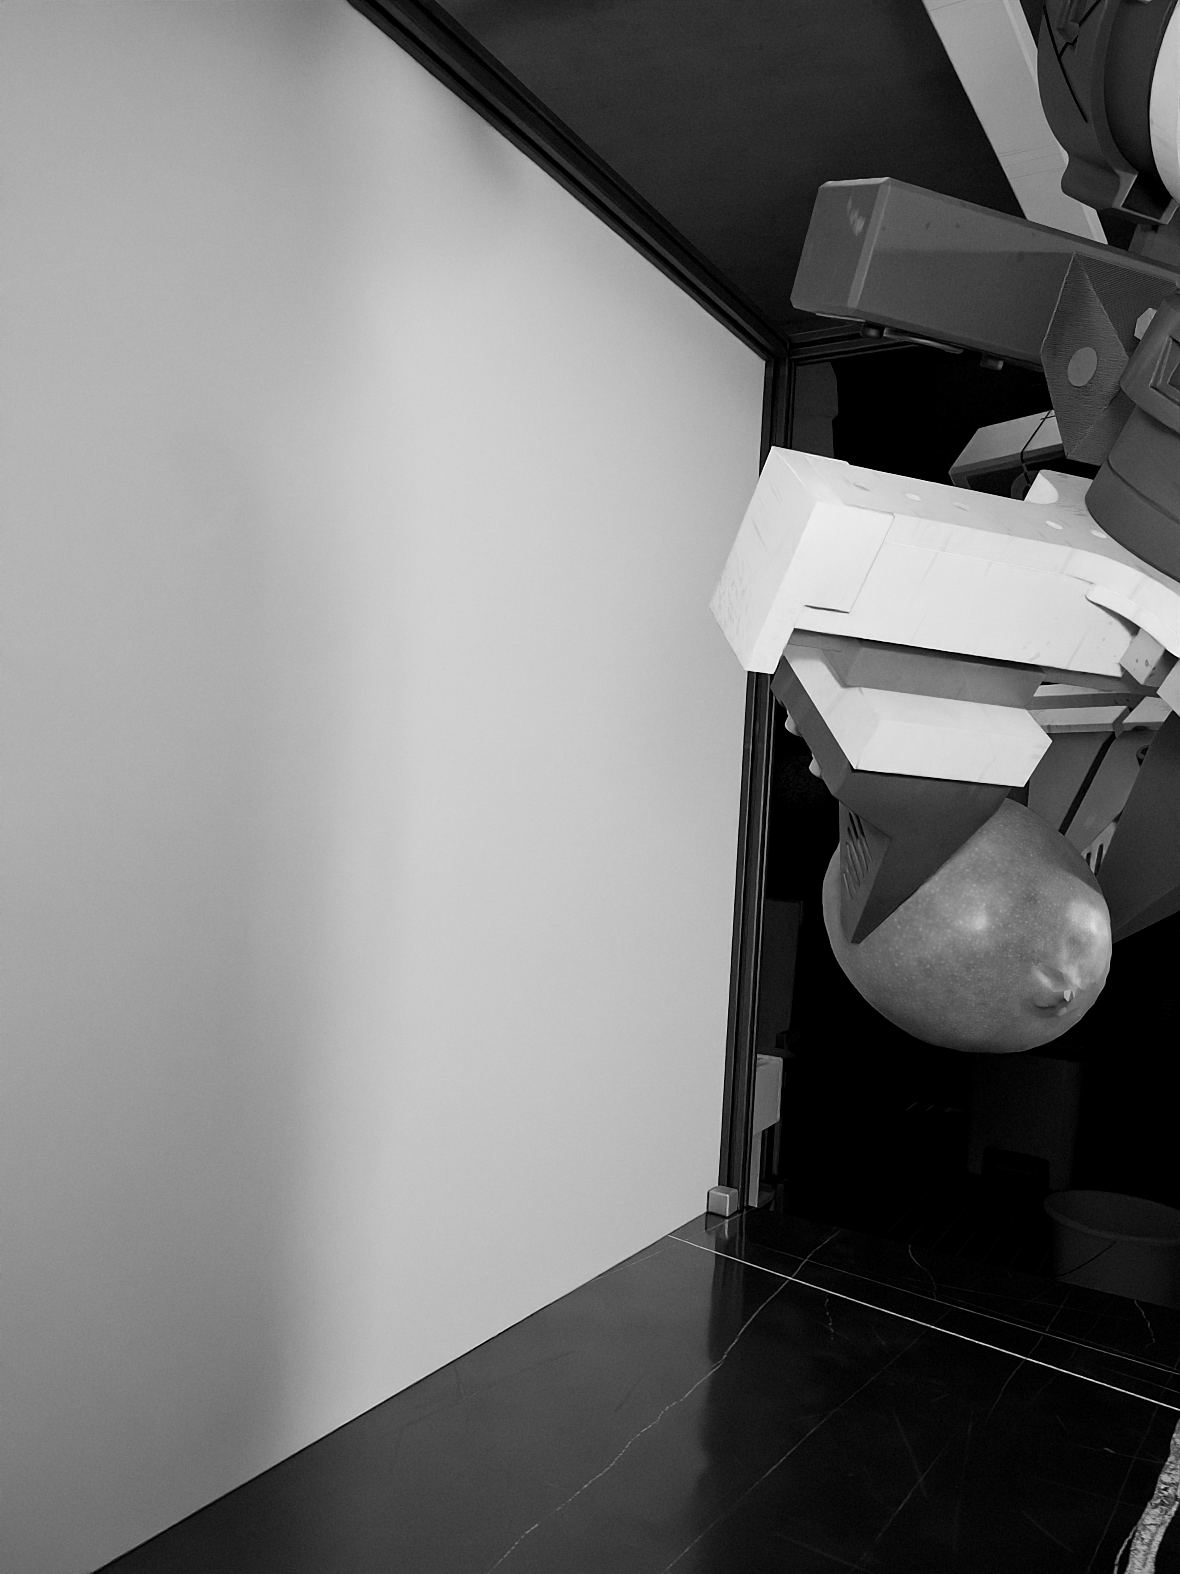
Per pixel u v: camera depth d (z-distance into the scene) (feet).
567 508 2.458
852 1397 2.211
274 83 1.748
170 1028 1.668
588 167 2.348
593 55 4.975
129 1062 1.613
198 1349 1.737
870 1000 0.937
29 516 1.454
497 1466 1.915
